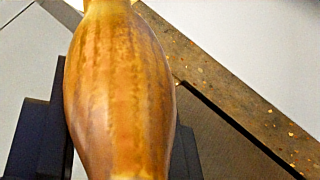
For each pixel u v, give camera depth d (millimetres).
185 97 1428
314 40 298
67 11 1632
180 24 372
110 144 68
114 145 67
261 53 335
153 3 378
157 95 75
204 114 1411
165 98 76
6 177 75
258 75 350
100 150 68
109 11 97
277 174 1359
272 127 1358
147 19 1430
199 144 1345
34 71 1380
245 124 1431
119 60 79
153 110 72
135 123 69
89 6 114
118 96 73
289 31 307
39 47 1434
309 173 1376
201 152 1332
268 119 1348
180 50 1417
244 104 1377
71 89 81
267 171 1356
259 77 351
